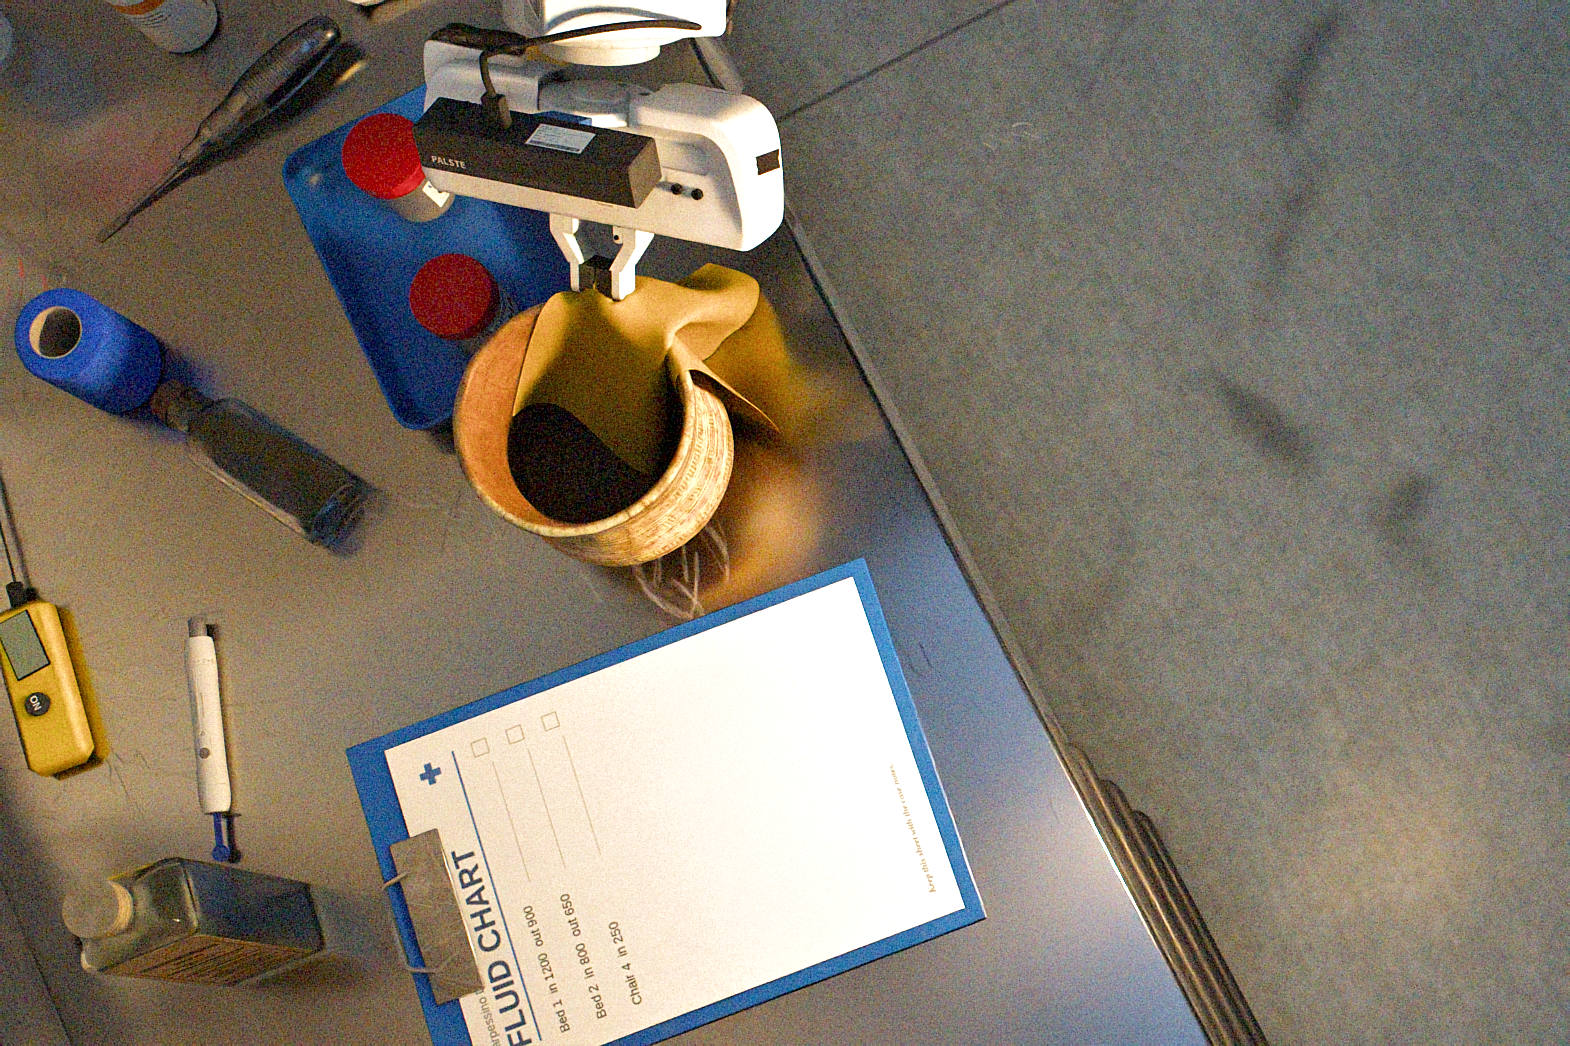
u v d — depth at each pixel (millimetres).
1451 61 2528
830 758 1493
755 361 1541
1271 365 2473
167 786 1495
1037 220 2500
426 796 1490
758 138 1346
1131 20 2537
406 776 1492
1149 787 2399
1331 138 2514
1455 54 2529
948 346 2477
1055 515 2447
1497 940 2373
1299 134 2515
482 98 1282
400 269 1549
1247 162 2510
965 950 1477
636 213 1362
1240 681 2417
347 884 1485
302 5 1583
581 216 1371
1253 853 2388
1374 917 2377
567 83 1369
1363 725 2409
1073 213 2501
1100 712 2412
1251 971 2368
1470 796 2397
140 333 1521
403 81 1574
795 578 1517
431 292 1477
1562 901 2379
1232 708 2413
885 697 1500
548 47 1319
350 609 1514
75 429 1535
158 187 1556
